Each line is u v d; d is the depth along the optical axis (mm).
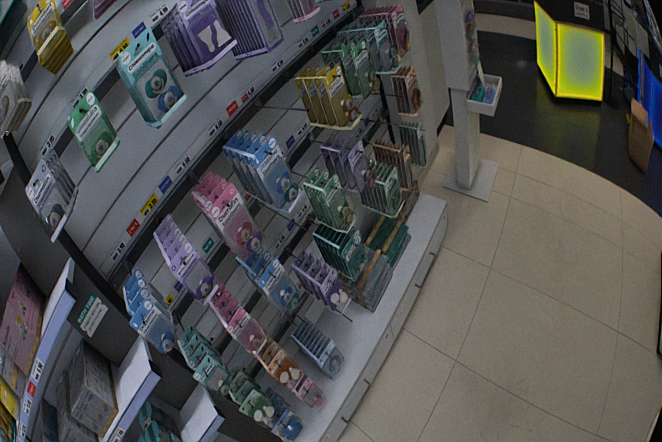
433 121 1963
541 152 1657
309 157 1125
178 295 837
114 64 541
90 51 478
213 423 739
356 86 920
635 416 352
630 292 777
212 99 784
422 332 1417
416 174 1918
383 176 1119
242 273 1011
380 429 1221
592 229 1153
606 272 969
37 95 380
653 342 440
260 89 895
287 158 1046
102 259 628
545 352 1019
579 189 1336
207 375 647
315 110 872
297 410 1174
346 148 945
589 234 1154
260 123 928
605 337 811
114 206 633
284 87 962
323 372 1237
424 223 1470
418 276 1401
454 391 1169
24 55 299
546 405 879
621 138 1240
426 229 1443
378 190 1153
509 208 1566
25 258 374
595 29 1133
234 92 831
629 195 1019
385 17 951
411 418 1190
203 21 481
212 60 491
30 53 317
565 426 752
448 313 1408
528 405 936
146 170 686
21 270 374
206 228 868
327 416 1109
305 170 1125
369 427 1248
